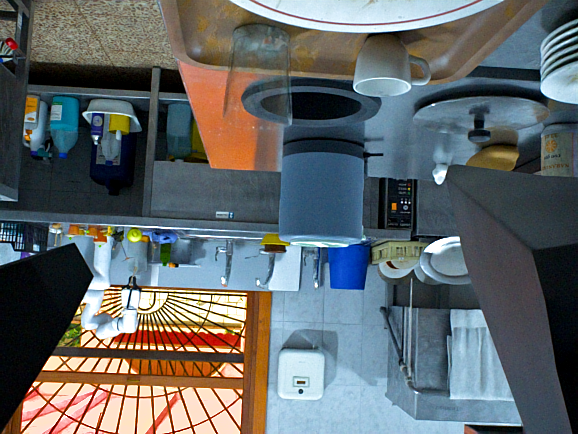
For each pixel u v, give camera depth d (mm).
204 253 3859
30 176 3891
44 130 3359
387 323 3670
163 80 3468
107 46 3011
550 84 660
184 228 3139
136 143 3950
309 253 3770
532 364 60
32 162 3901
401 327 3413
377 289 3930
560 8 615
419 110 933
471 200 74
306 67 713
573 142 982
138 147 3948
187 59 690
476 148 1189
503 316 73
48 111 3548
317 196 1147
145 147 3950
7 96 2364
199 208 3172
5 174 2382
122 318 3478
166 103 3295
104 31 2835
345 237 1151
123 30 2815
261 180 3205
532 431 75
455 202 96
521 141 1123
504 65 768
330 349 3873
